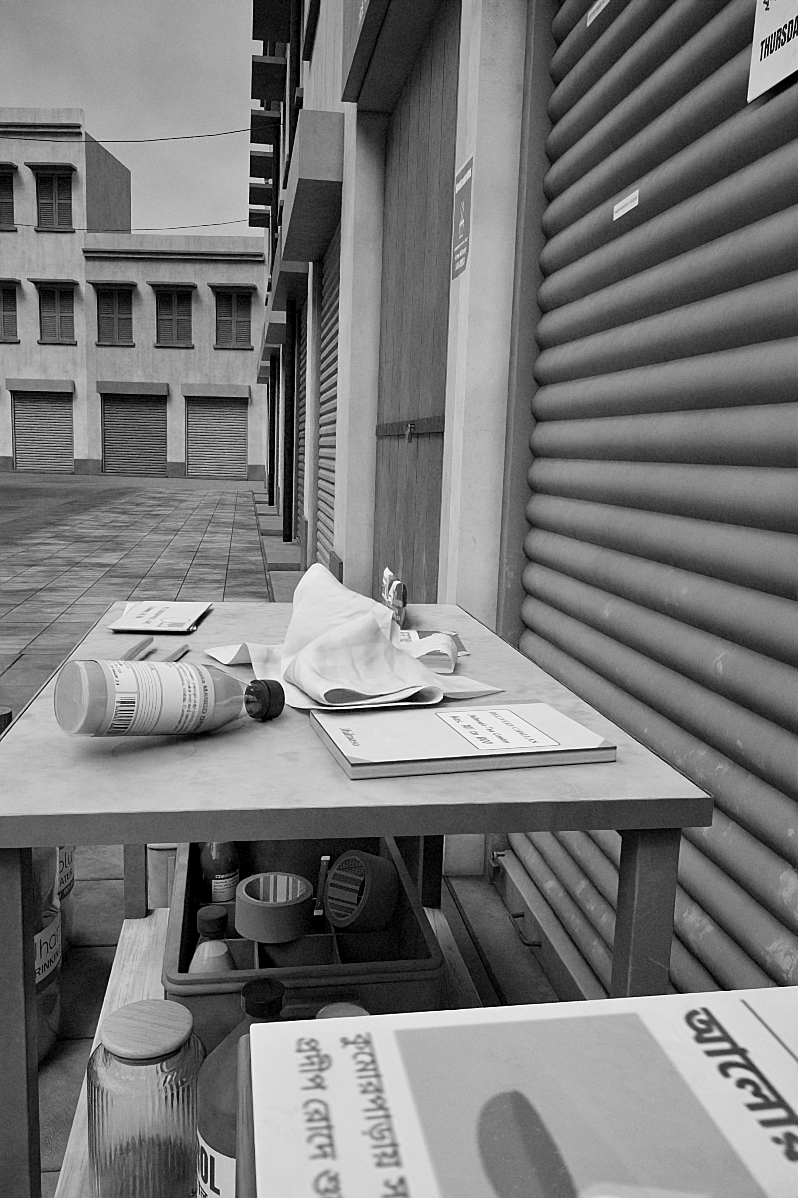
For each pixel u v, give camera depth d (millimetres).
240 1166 309
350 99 4106
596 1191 295
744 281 1198
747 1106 336
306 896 1224
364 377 4343
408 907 1191
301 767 692
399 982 1035
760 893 1126
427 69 3226
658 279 1418
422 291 3283
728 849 1200
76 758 696
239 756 712
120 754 708
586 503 1747
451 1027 376
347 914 1276
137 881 1408
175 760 698
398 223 3811
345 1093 335
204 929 1027
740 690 1175
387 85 3856
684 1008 394
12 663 4226
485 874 2236
